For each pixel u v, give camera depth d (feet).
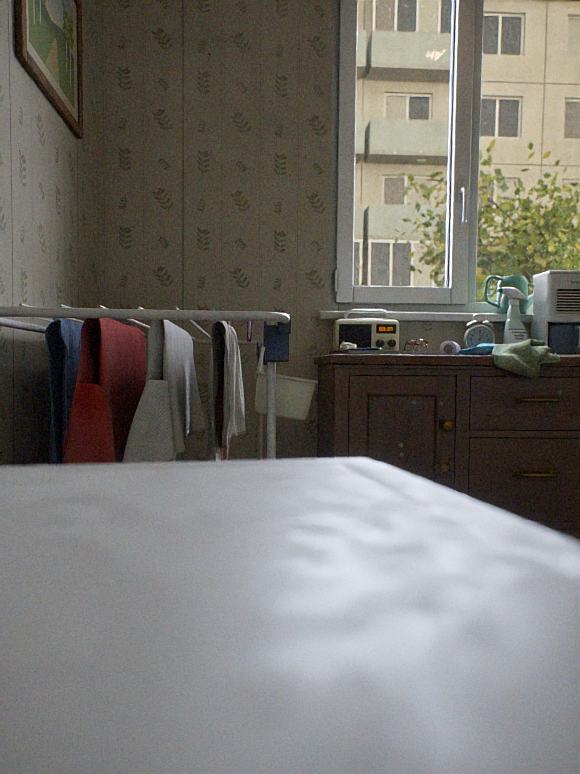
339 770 0.279
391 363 5.784
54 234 5.506
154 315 3.219
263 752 0.291
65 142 5.833
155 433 3.924
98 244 7.040
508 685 0.355
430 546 0.630
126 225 7.054
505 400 5.927
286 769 0.279
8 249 4.465
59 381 4.604
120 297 7.077
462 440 5.908
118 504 0.808
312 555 0.595
